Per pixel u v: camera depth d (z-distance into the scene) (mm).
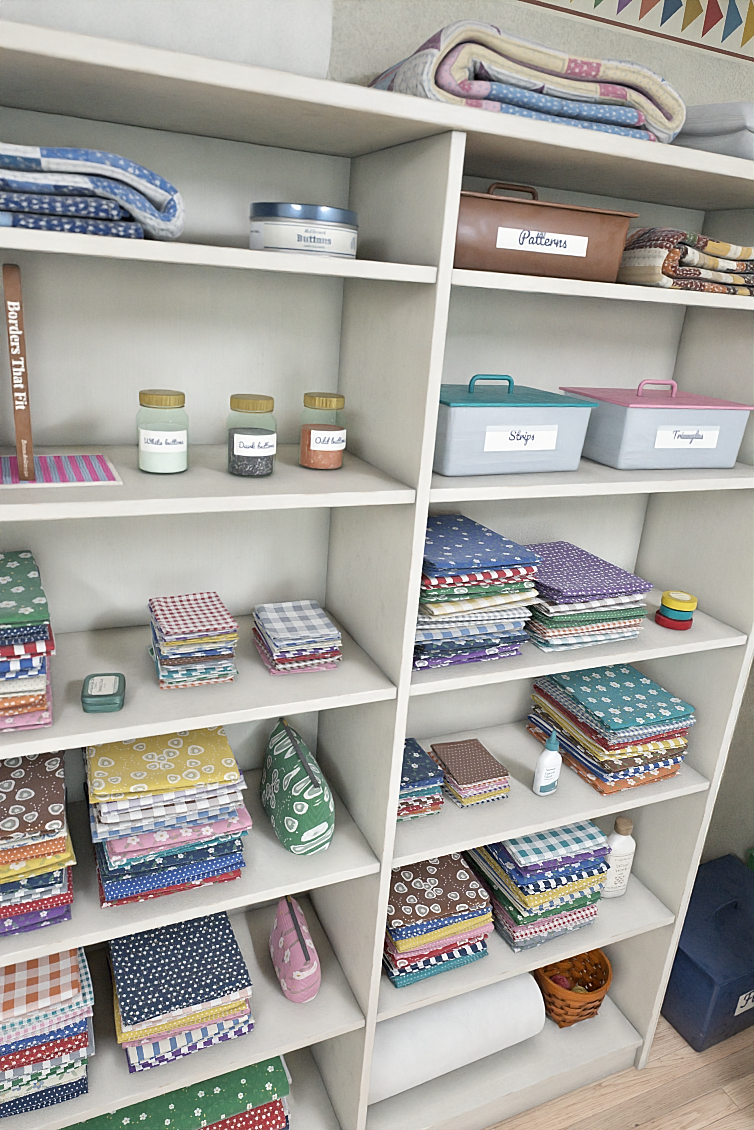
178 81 834
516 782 1599
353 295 1283
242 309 1265
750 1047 2018
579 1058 1842
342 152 1209
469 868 1637
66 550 1281
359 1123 1557
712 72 1491
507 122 977
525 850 1595
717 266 1266
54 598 1300
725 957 1974
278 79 857
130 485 1031
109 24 871
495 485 1189
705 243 1235
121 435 1255
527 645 1417
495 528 1616
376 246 1190
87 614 1331
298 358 1329
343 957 1559
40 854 1129
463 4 1267
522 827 1465
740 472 1433
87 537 1288
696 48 1460
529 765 1660
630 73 1055
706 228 1564
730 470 1444
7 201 834
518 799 1545
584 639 1420
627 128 1085
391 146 1122
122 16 870
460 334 1436
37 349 1165
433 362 1063
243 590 1434
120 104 979
